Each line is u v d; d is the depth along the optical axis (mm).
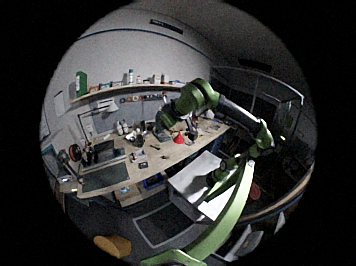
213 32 542
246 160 155
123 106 775
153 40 511
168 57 790
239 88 2130
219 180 443
